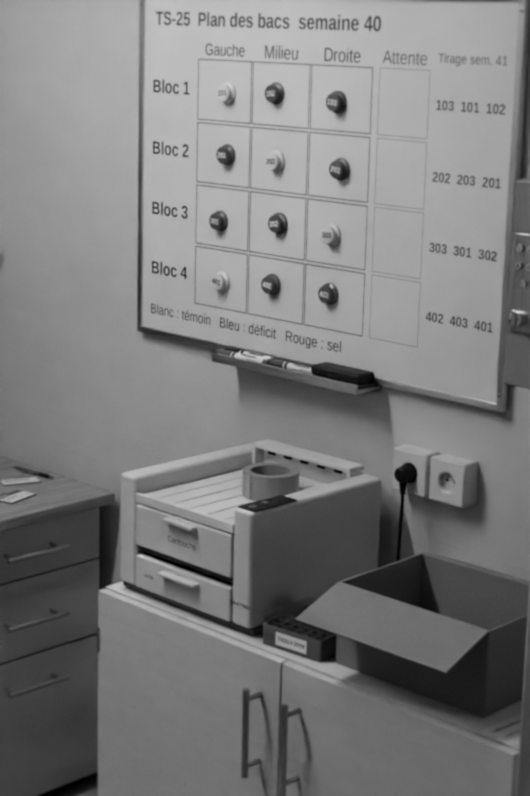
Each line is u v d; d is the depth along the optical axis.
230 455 3.291
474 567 2.912
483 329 2.967
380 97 3.058
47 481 3.850
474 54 2.894
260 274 3.347
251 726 2.936
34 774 3.786
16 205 3.912
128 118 3.585
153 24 3.464
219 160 3.357
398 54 3.013
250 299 3.378
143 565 3.129
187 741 3.068
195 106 3.410
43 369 3.930
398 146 3.045
